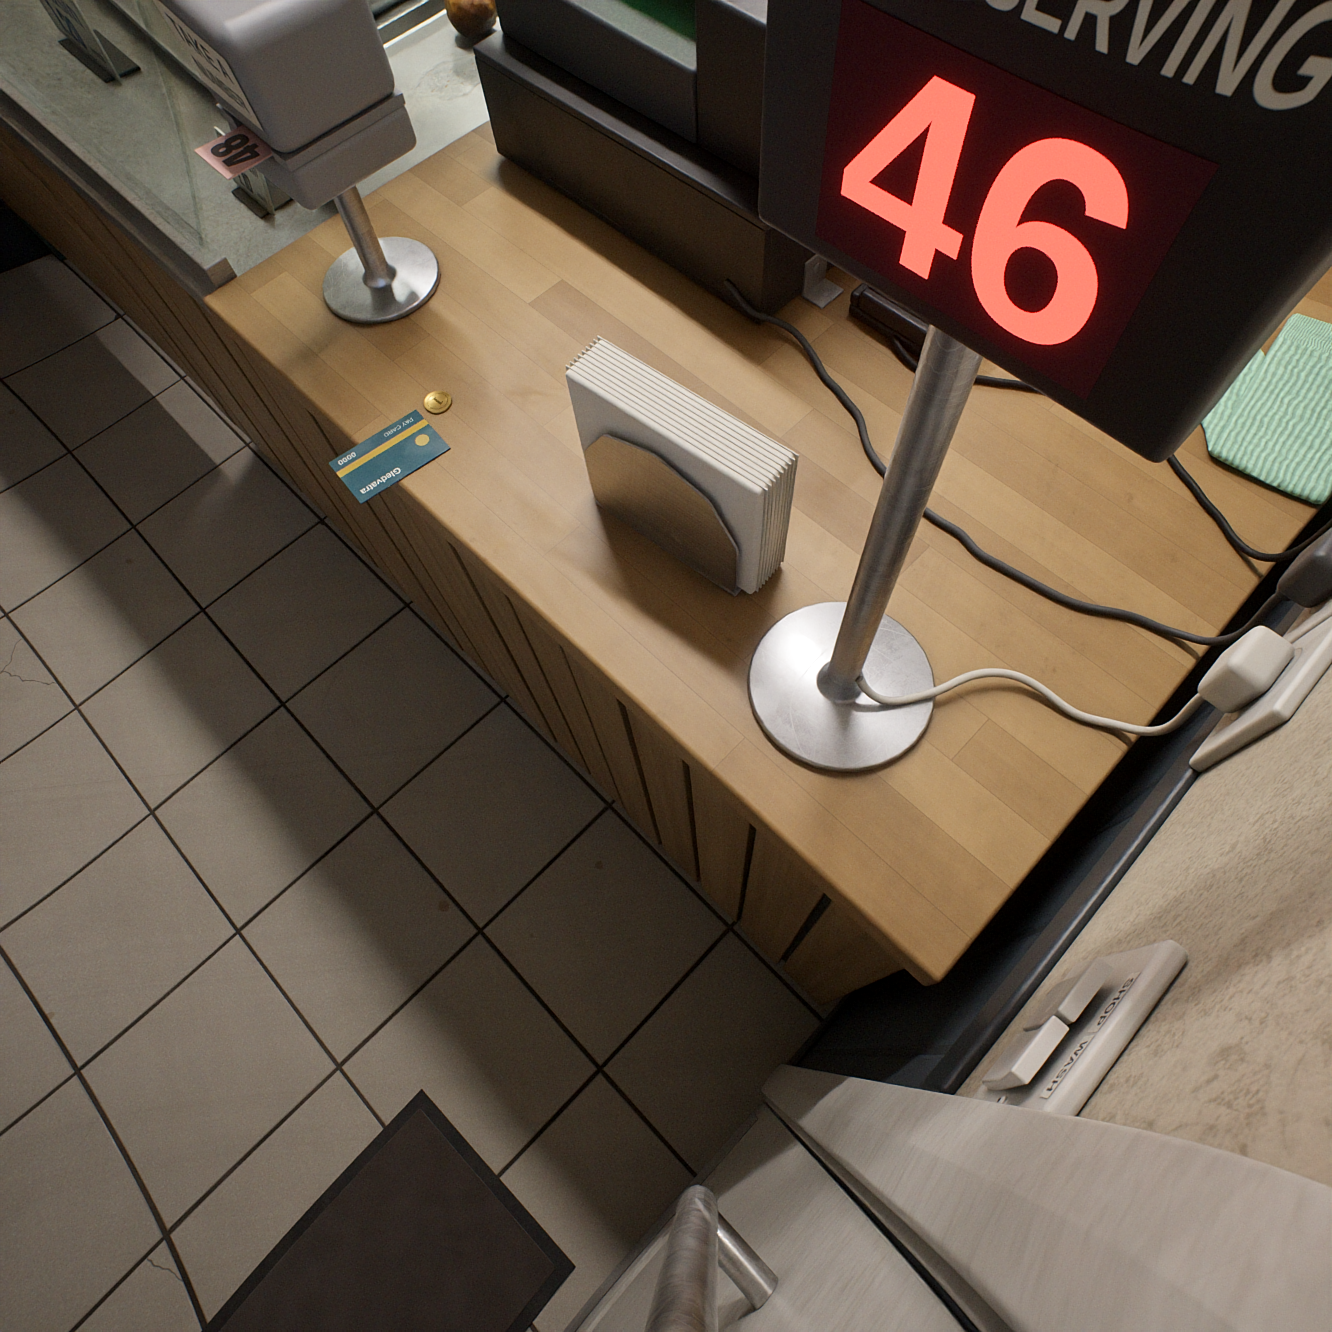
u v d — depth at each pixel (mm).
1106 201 212
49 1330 1236
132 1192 1282
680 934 1406
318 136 610
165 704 1623
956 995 598
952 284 265
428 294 761
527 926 1421
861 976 838
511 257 785
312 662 1649
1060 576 619
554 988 1378
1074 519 640
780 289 716
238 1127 1307
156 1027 1374
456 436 697
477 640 1260
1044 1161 219
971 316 268
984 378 694
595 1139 1283
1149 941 329
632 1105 1303
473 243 795
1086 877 477
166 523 1805
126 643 1684
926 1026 606
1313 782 305
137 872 1485
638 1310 762
